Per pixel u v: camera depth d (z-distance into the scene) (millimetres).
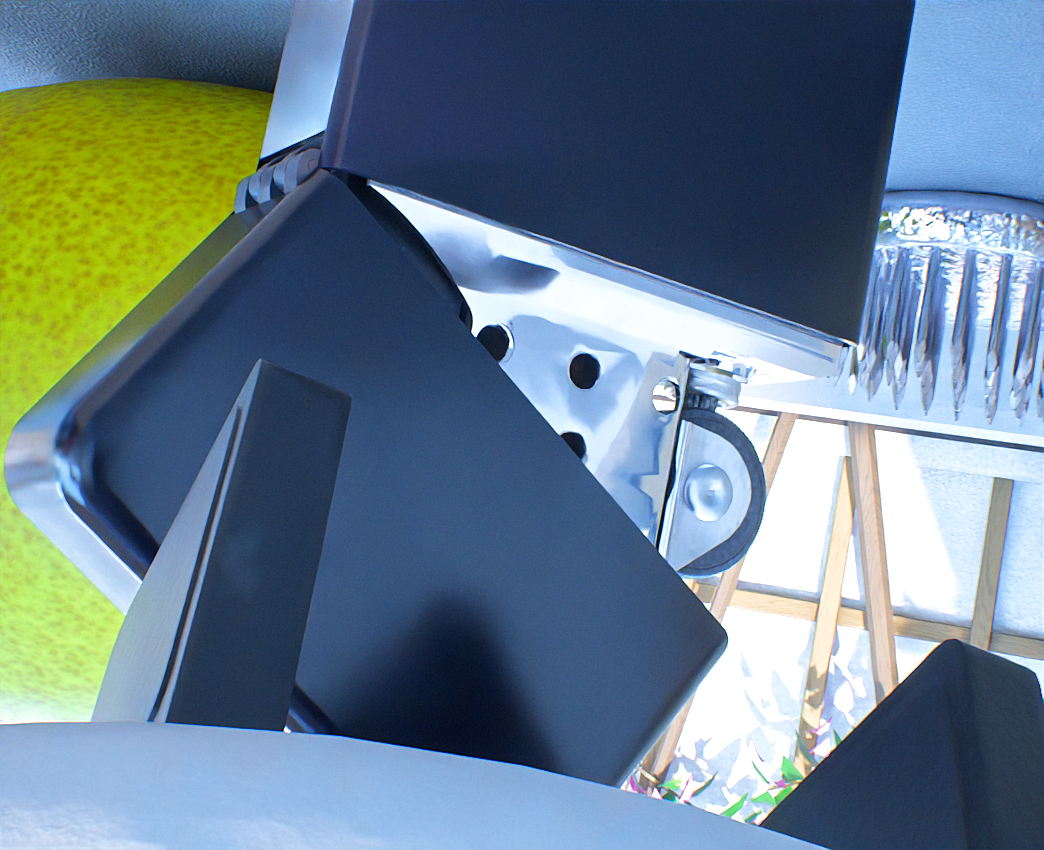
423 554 100
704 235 110
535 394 107
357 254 99
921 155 180
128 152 176
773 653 1764
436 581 100
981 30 149
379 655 99
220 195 172
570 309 108
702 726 1768
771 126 113
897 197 191
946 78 160
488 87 103
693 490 112
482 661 102
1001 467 1703
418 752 51
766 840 52
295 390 74
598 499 106
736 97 112
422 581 100
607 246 107
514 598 103
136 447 93
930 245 191
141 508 93
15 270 169
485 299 106
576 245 106
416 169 101
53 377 166
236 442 72
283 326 97
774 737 1748
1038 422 304
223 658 64
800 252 114
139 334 96
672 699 108
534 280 106
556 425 108
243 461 70
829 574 1736
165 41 190
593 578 105
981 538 1734
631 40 108
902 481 1765
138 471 93
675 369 112
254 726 62
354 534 98
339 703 97
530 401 104
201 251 104
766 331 113
